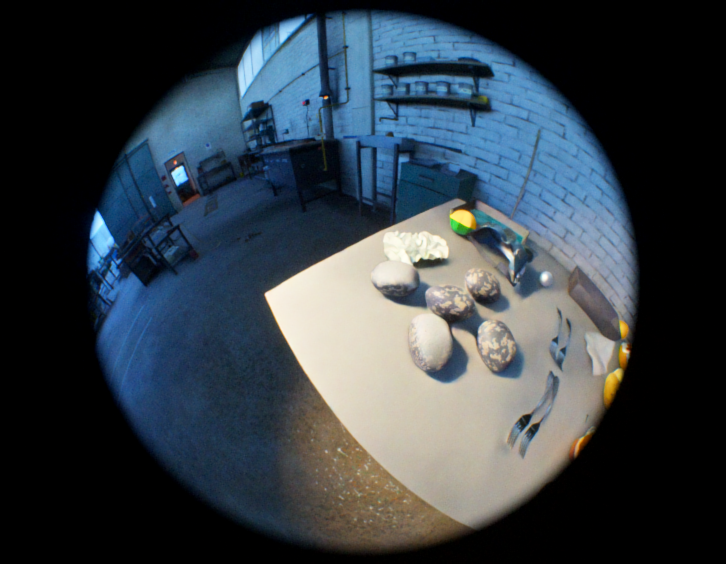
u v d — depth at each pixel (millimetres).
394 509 332
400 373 234
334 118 1561
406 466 141
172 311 1092
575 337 209
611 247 324
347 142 1720
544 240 830
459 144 942
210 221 2354
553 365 190
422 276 357
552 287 316
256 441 562
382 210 1985
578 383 139
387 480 462
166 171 2640
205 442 464
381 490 423
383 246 424
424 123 1006
